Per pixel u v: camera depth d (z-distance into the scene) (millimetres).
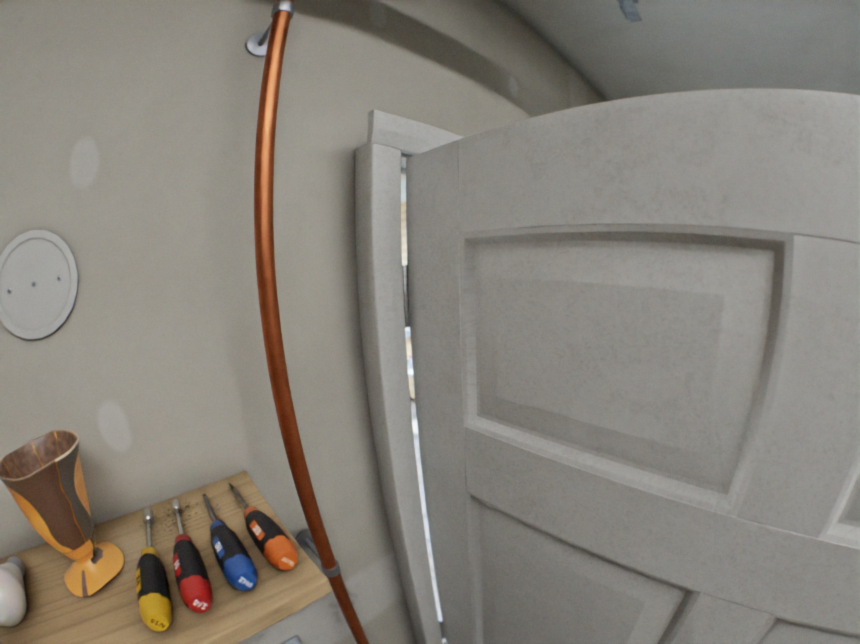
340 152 436
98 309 233
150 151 238
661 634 332
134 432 280
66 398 208
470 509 509
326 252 459
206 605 183
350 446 545
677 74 845
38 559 139
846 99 120
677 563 299
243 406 397
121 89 178
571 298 332
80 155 170
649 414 302
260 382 413
